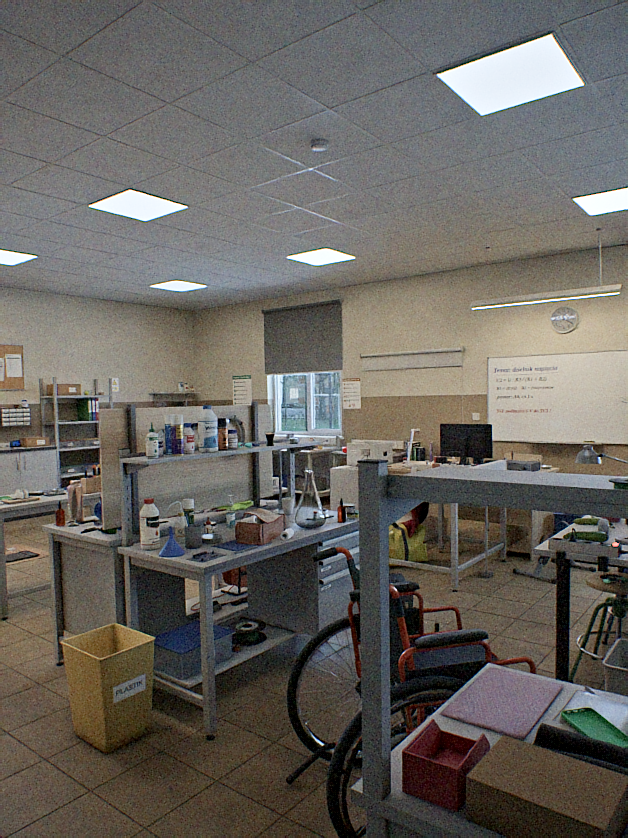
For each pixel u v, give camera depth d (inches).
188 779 89.84
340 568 130.39
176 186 172.62
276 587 131.33
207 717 100.40
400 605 70.95
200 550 108.89
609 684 88.53
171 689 106.45
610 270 251.62
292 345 358.38
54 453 310.44
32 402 324.16
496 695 53.50
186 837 77.41
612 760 41.24
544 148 149.94
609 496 31.33
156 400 388.92
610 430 254.17
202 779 89.82
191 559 102.49
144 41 101.60
